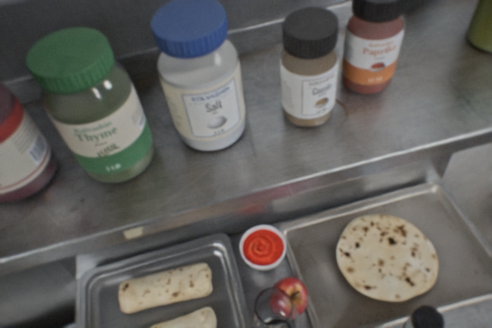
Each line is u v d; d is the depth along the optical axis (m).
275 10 0.651
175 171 0.549
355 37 0.538
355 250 0.928
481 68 0.608
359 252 0.925
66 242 0.501
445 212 0.994
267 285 0.927
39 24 0.583
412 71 0.619
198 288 0.894
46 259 0.513
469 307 0.866
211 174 0.540
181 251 0.965
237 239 1.002
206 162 0.553
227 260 0.946
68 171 0.566
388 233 0.943
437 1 0.706
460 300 0.872
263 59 0.669
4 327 1.146
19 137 0.493
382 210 1.011
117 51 0.637
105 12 0.591
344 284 0.912
